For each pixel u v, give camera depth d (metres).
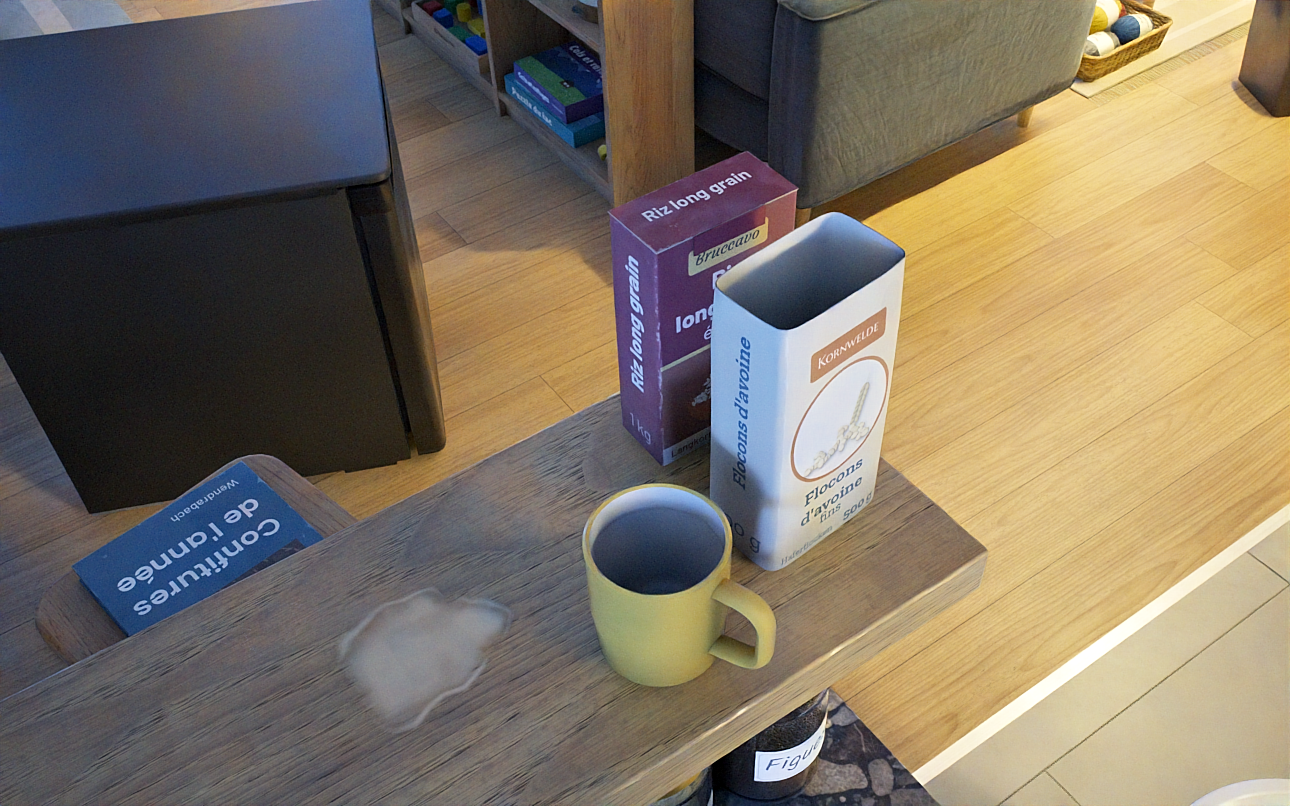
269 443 2.319
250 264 2.034
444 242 2.932
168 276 2.017
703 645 0.703
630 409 0.845
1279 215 2.908
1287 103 3.156
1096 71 3.290
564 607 0.767
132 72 2.204
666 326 0.756
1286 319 2.658
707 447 0.857
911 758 1.970
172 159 2.010
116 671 0.744
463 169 3.138
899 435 2.456
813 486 0.744
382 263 2.087
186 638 0.759
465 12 3.467
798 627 0.752
